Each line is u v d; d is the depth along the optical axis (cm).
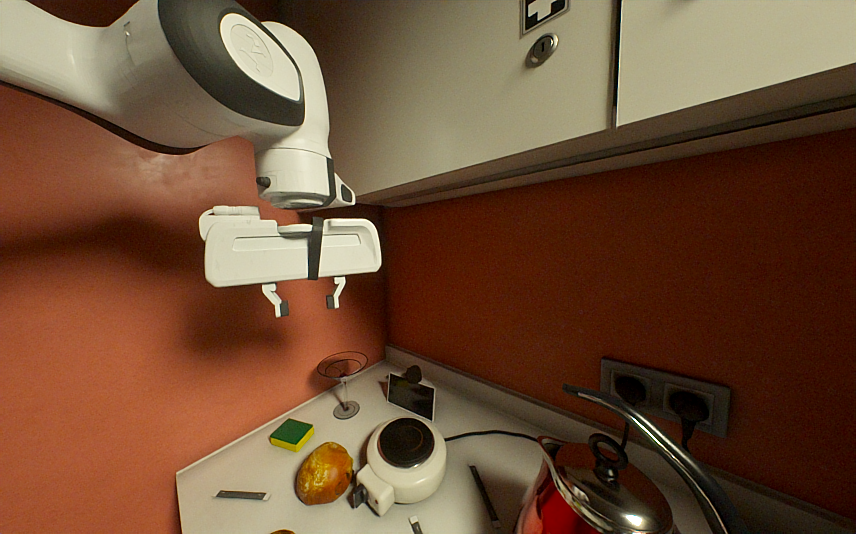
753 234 34.7
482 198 61.8
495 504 41.2
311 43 50.2
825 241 31.1
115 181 42.0
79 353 39.9
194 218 50.0
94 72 18.8
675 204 39.5
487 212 61.2
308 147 26.1
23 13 16.3
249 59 18.5
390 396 67.8
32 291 36.5
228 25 17.2
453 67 29.3
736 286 36.2
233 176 54.8
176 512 49.6
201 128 21.0
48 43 17.3
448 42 29.4
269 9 59.0
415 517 39.3
